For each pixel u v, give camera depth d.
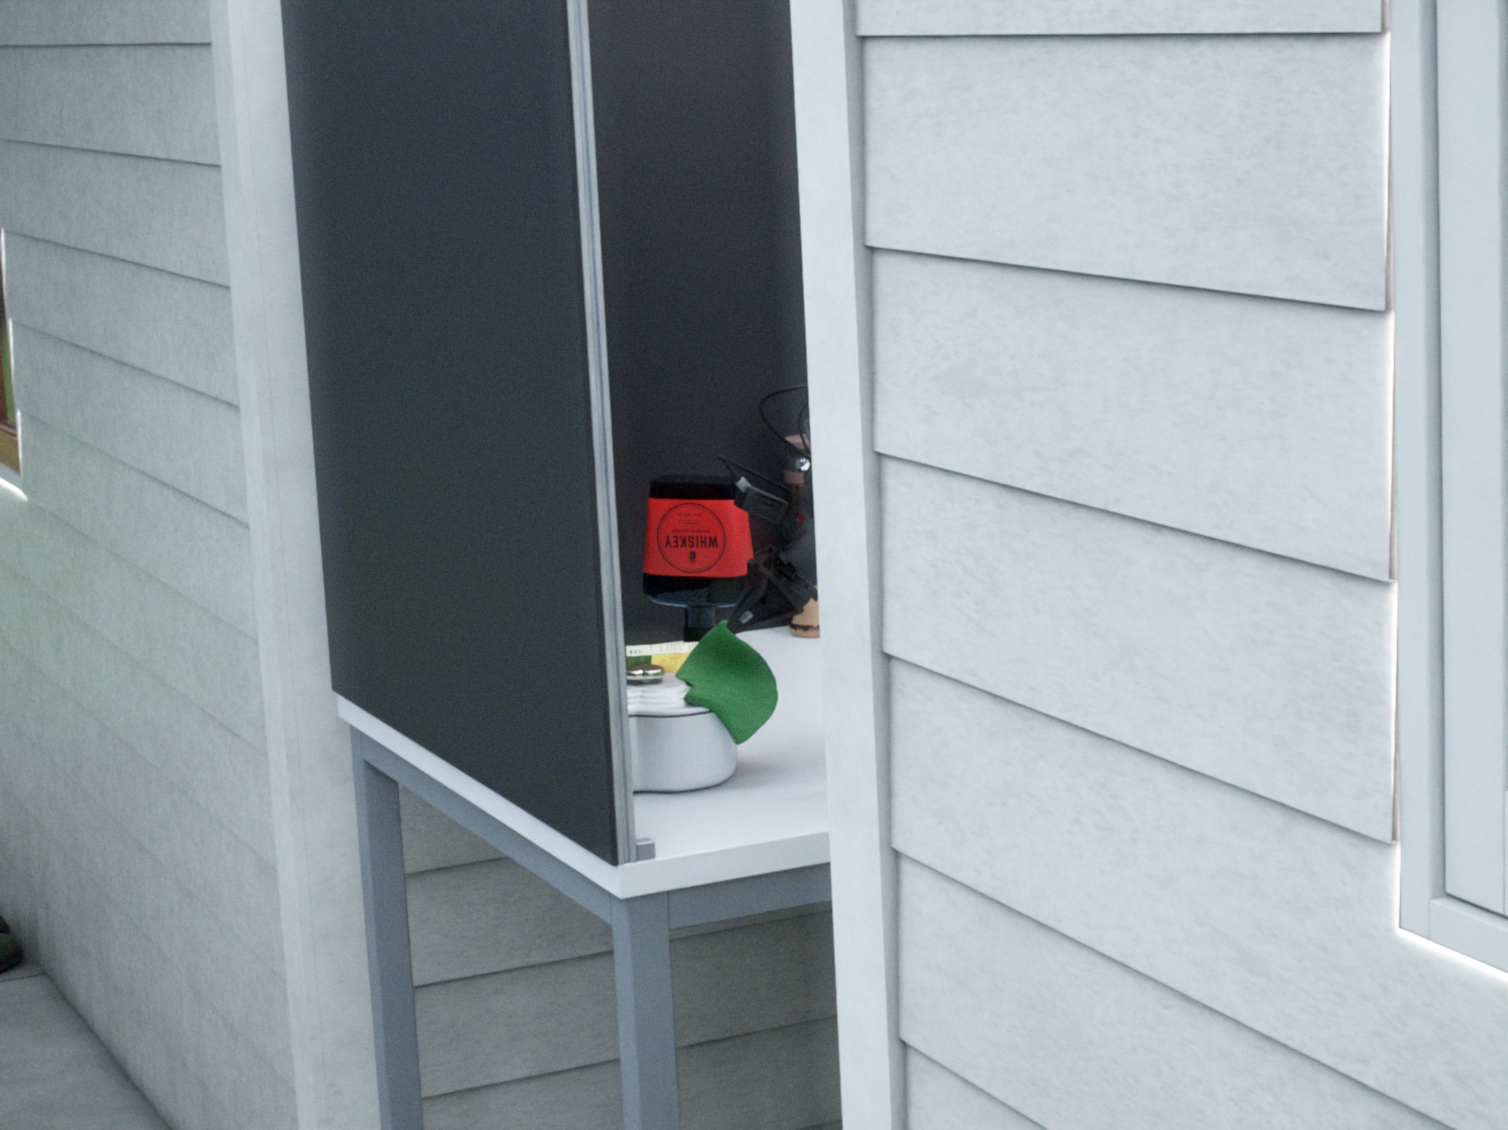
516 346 3.030
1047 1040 2.153
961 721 2.217
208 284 3.983
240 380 3.840
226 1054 4.404
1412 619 1.711
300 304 3.781
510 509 3.103
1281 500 1.807
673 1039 3.028
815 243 2.308
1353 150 1.705
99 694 4.884
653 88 3.835
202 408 4.085
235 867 4.220
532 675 3.104
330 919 3.914
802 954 4.220
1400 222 1.676
